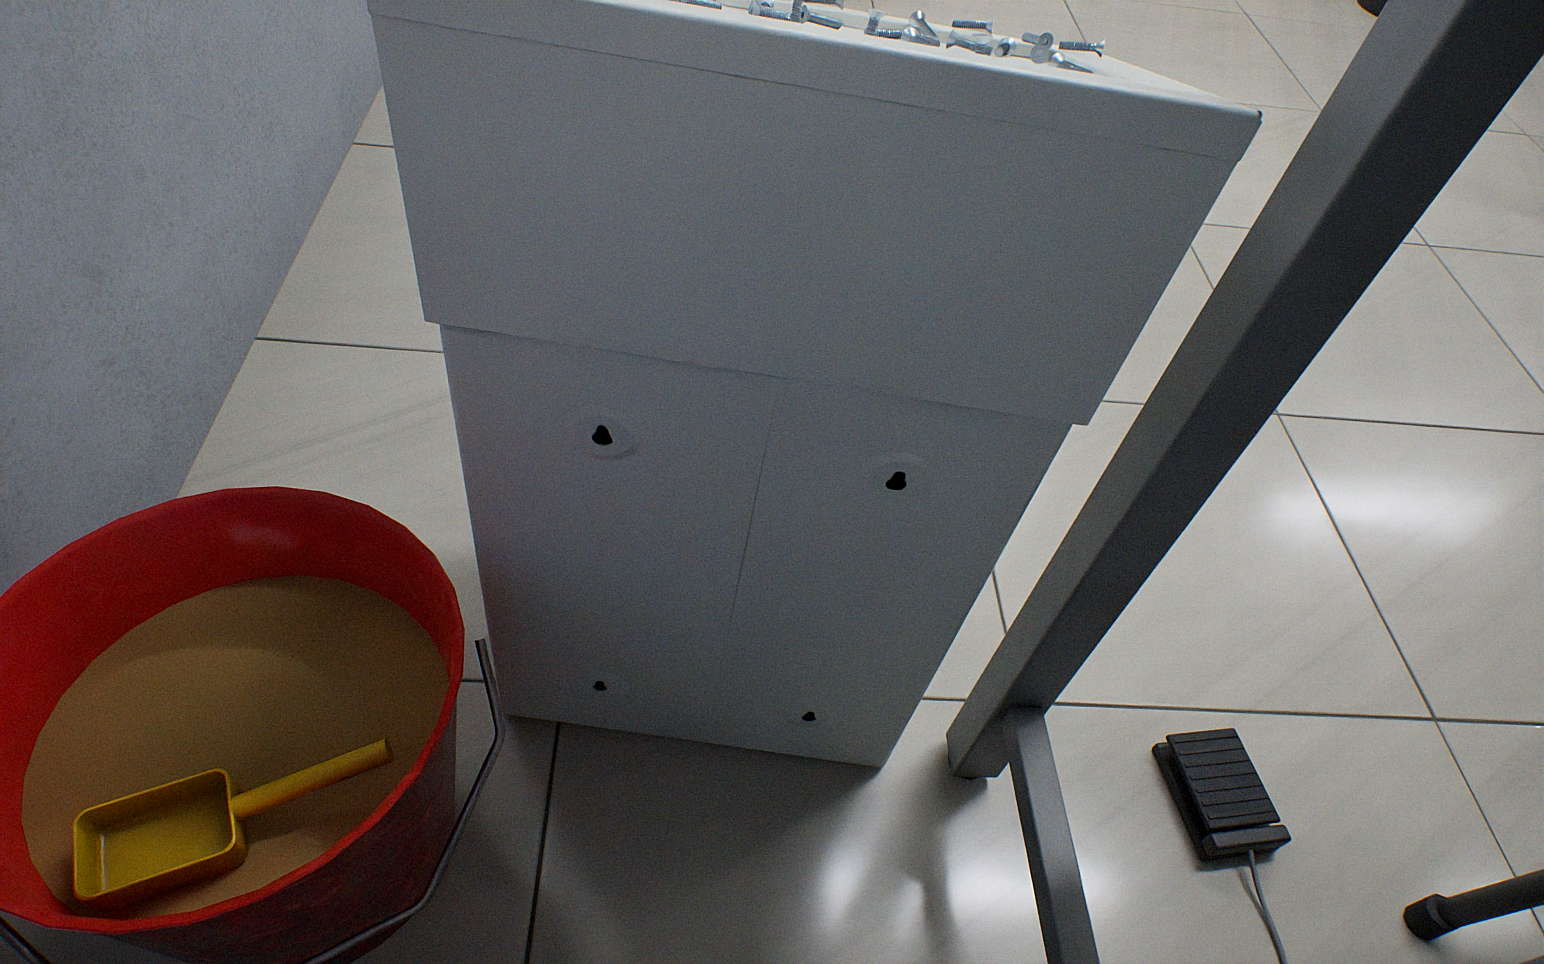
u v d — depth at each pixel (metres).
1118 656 0.911
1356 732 0.886
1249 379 0.449
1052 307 0.425
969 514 0.544
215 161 0.934
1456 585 1.021
